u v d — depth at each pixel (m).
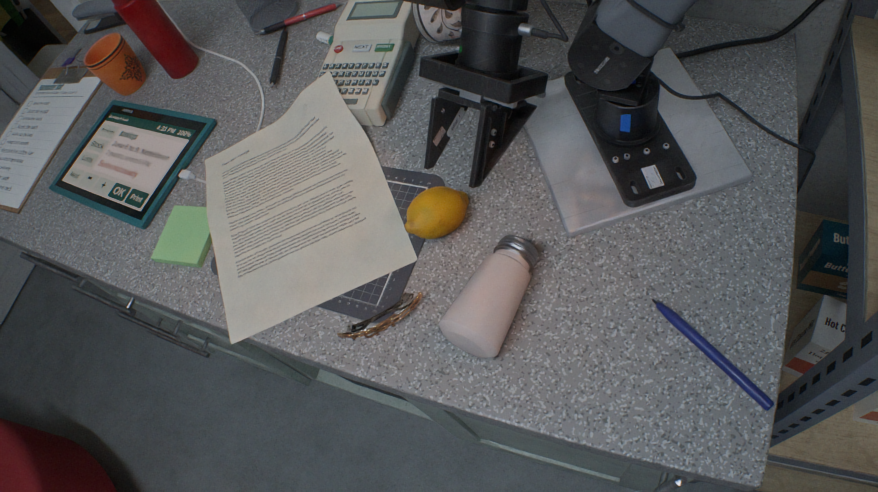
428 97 0.665
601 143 0.551
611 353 0.472
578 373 0.471
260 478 1.400
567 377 0.471
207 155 0.710
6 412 1.696
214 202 0.652
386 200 0.601
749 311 0.459
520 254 0.495
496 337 0.461
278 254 0.599
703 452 0.414
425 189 0.597
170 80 0.820
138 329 1.729
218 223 0.634
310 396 1.485
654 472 0.750
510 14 0.467
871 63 0.494
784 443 0.713
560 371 0.475
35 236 0.728
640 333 0.474
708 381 0.440
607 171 0.546
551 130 0.585
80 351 1.744
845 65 0.530
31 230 0.738
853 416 0.700
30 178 0.795
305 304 0.561
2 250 1.848
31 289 1.954
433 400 0.489
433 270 0.551
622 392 0.454
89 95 0.863
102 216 0.707
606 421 0.446
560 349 0.484
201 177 0.692
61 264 0.692
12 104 1.758
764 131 0.540
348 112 0.641
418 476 1.321
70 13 1.109
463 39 0.486
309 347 0.540
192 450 1.480
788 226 0.486
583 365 0.473
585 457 0.880
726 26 0.621
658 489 0.584
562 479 1.243
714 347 0.445
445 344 0.511
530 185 0.573
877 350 0.339
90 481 1.230
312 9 0.793
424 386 0.496
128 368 1.664
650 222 0.522
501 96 0.468
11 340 1.853
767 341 0.442
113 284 0.643
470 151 0.611
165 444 1.506
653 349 0.465
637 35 0.416
